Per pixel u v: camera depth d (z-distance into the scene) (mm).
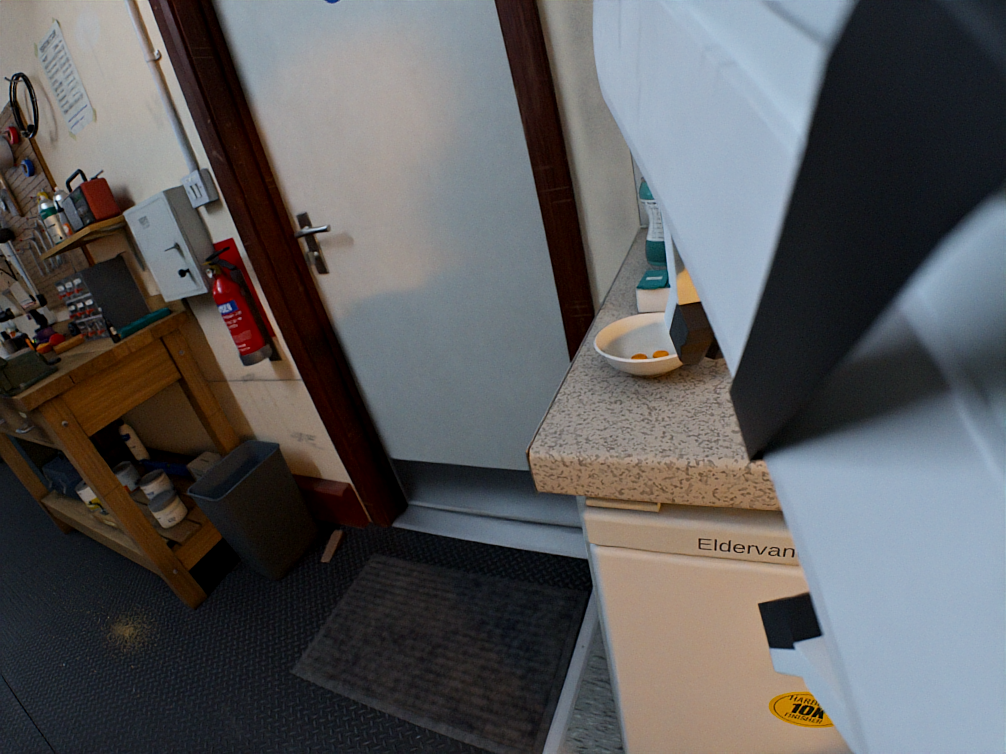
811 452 50
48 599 1659
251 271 1255
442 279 1146
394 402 1449
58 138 1327
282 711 1082
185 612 1461
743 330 63
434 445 1478
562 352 1118
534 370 1177
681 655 394
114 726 1103
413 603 1308
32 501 2538
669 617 372
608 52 98
